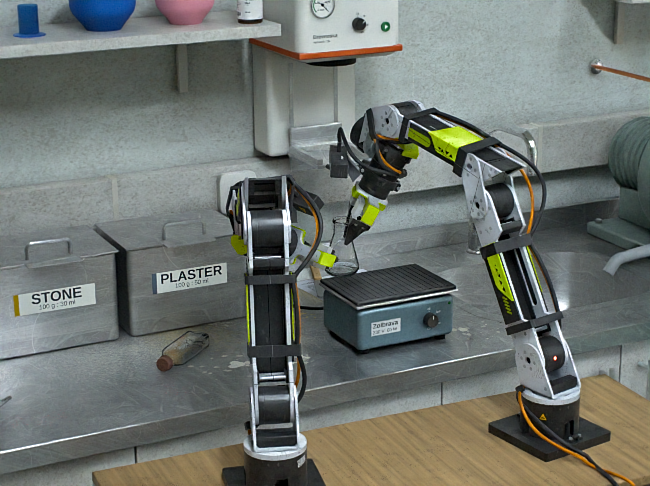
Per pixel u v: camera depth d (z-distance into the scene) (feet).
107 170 9.222
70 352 8.500
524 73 10.480
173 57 9.222
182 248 8.709
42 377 8.130
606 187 11.104
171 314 8.793
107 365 8.296
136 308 8.676
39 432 7.414
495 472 7.189
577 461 7.301
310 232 10.020
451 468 7.236
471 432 7.649
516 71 10.444
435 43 10.074
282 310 6.966
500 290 7.517
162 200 9.282
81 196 9.026
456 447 7.472
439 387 8.404
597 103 10.852
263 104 9.366
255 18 8.686
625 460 7.308
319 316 9.060
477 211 7.542
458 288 10.013
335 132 9.515
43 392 7.921
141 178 9.176
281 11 8.828
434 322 8.483
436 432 7.653
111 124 9.153
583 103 10.793
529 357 7.439
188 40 8.458
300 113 9.416
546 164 10.595
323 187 9.795
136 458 7.630
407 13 9.910
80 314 8.522
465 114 10.343
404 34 9.943
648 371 8.964
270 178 6.802
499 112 10.471
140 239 8.724
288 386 6.912
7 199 8.815
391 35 8.932
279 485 6.964
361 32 8.831
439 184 10.216
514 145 10.420
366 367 8.228
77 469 7.480
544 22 10.441
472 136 7.751
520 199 10.764
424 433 7.642
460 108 10.310
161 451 7.677
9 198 8.819
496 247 7.484
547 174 10.816
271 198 7.361
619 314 9.045
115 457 7.562
